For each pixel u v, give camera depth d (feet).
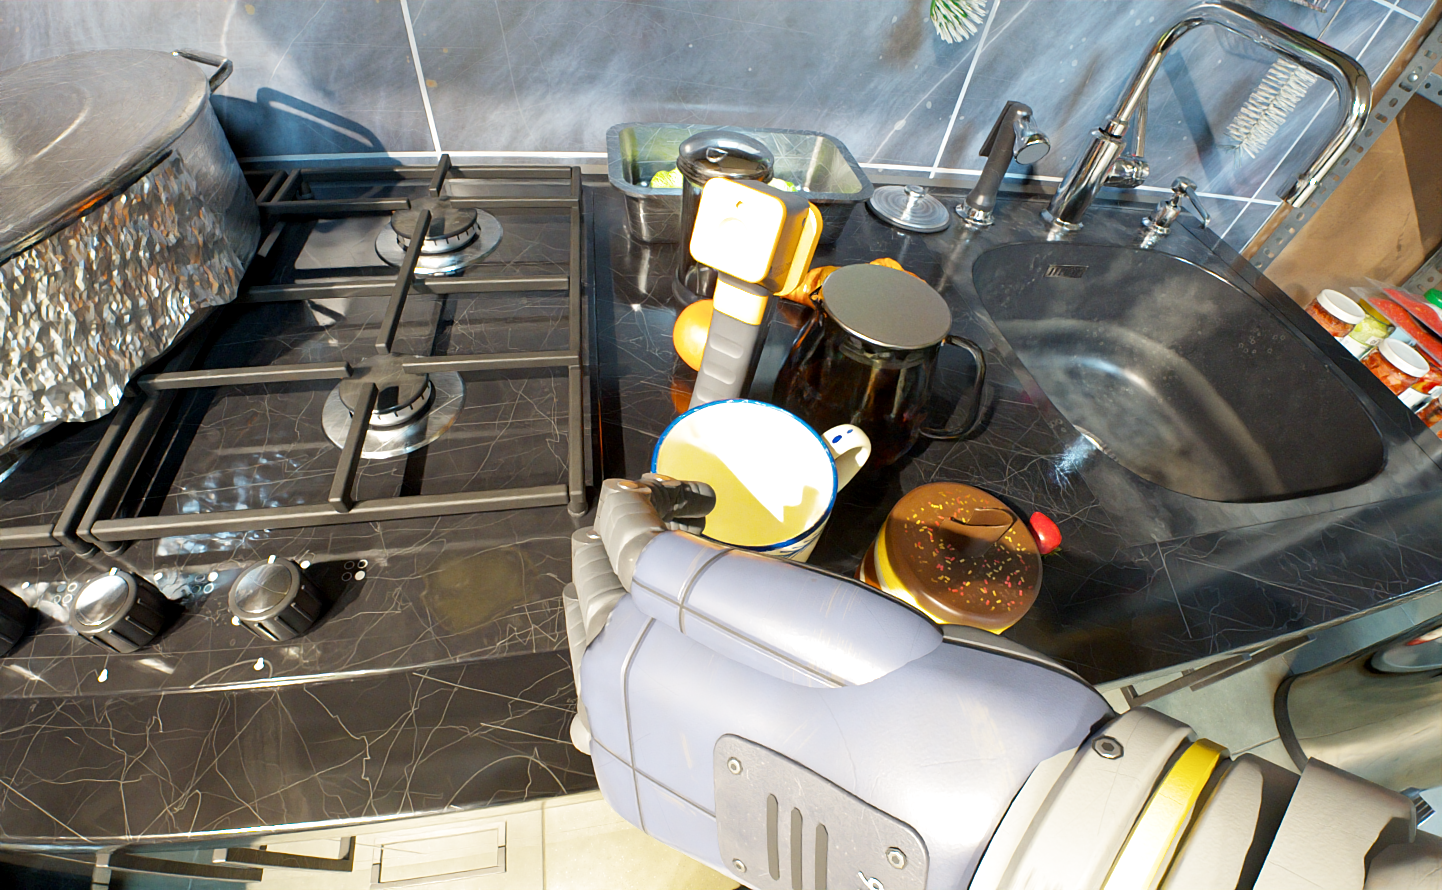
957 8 1.679
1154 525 1.370
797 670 0.320
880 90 2.080
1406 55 2.286
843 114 2.128
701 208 0.957
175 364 1.136
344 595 0.974
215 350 1.286
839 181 2.000
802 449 0.977
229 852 1.000
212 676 0.853
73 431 1.087
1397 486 1.609
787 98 2.042
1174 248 2.406
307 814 0.782
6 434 0.862
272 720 0.852
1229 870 0.184
